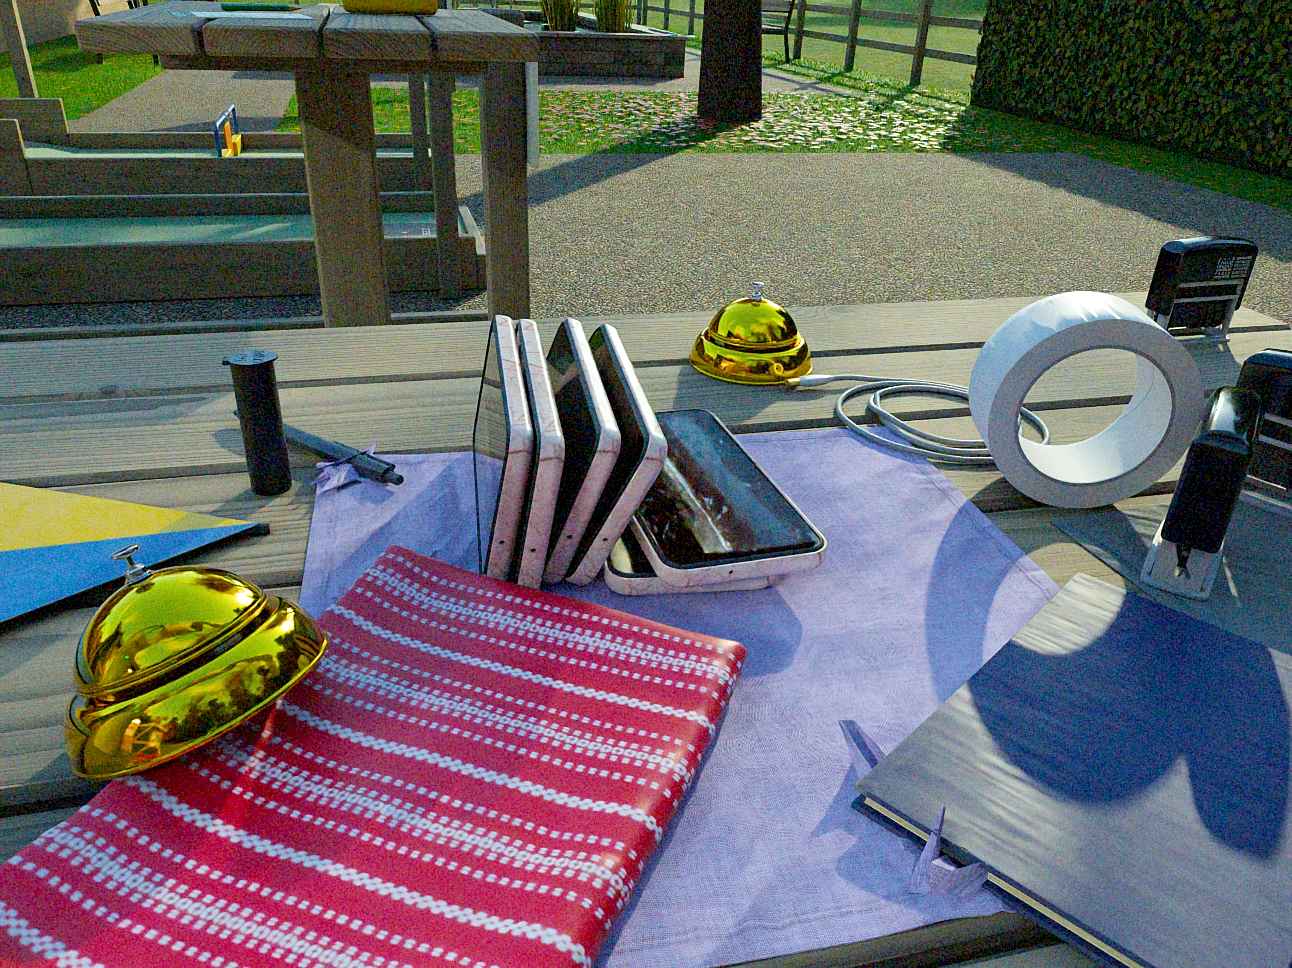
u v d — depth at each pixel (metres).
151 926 0.266
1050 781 0.329
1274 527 0.518
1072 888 0.290
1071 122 8.132
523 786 0.318
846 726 0.346
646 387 0.661
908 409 0.645
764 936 0.285
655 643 0.381
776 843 0.315
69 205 3.647
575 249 3.990
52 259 3.048
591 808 0.309
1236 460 0.419
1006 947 0.299
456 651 0.380
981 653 0.410
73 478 0.520
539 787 0.318
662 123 7.456
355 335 0.730
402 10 1.110
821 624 0.424
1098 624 0.412
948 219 4.786
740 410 0.632
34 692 0.367
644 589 0.432
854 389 0.663
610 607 0.429
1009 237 4.490
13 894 0.266
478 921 0.271
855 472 0.557
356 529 0.479
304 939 0.264
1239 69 6.508
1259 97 6.387
